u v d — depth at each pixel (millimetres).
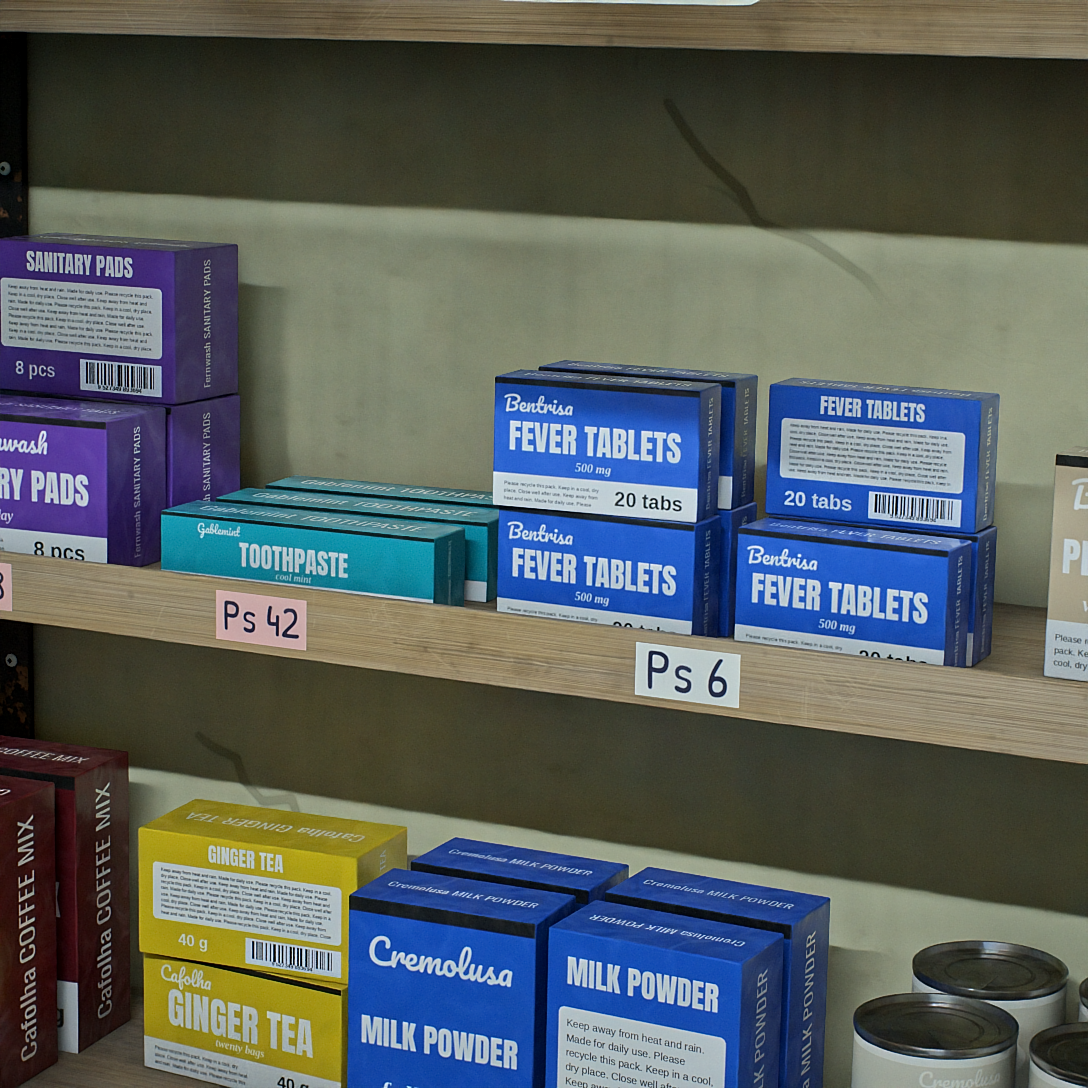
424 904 1358
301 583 1357
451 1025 1360
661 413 1261
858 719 1216
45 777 1540
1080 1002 1334
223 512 1380
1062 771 1405
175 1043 1533
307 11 1279
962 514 1251
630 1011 1315
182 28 1309
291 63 1534
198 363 1473
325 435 1561
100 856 1567
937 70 1377
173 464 1460
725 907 1363
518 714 1536
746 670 1235
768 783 1477
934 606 1219
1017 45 1139
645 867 1516
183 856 1503
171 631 1365
